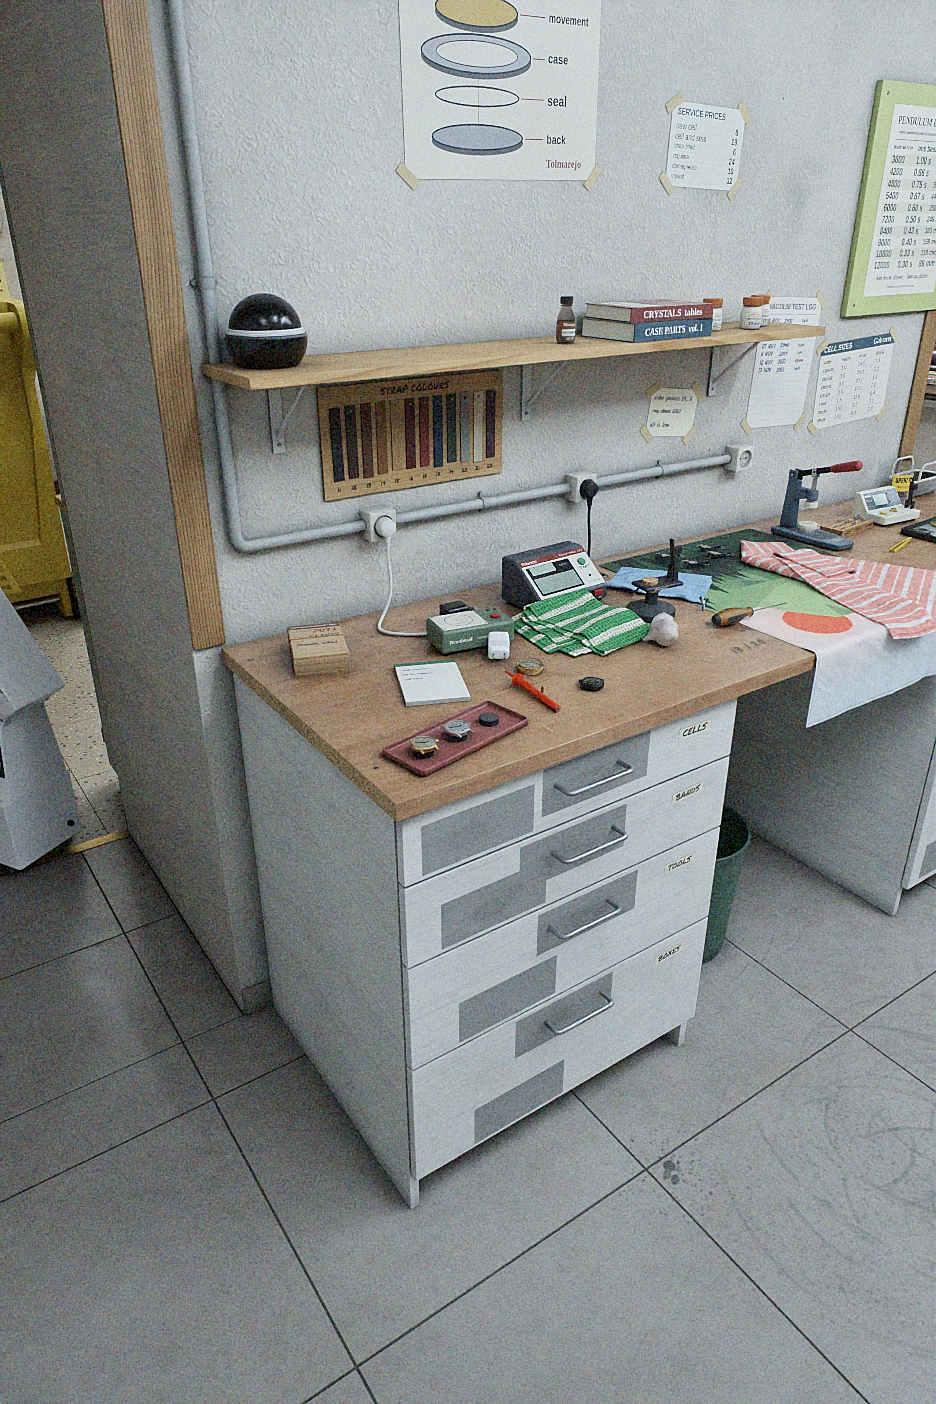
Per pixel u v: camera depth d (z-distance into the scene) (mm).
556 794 1473
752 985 2184
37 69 1614
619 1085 1932
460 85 1621
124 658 2204
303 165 1526
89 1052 2011
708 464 2269
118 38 1318
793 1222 1667
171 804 2178
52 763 2518
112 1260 1608
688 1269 1592
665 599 1960
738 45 1913
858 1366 1457
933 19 2189
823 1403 1412
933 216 2414
